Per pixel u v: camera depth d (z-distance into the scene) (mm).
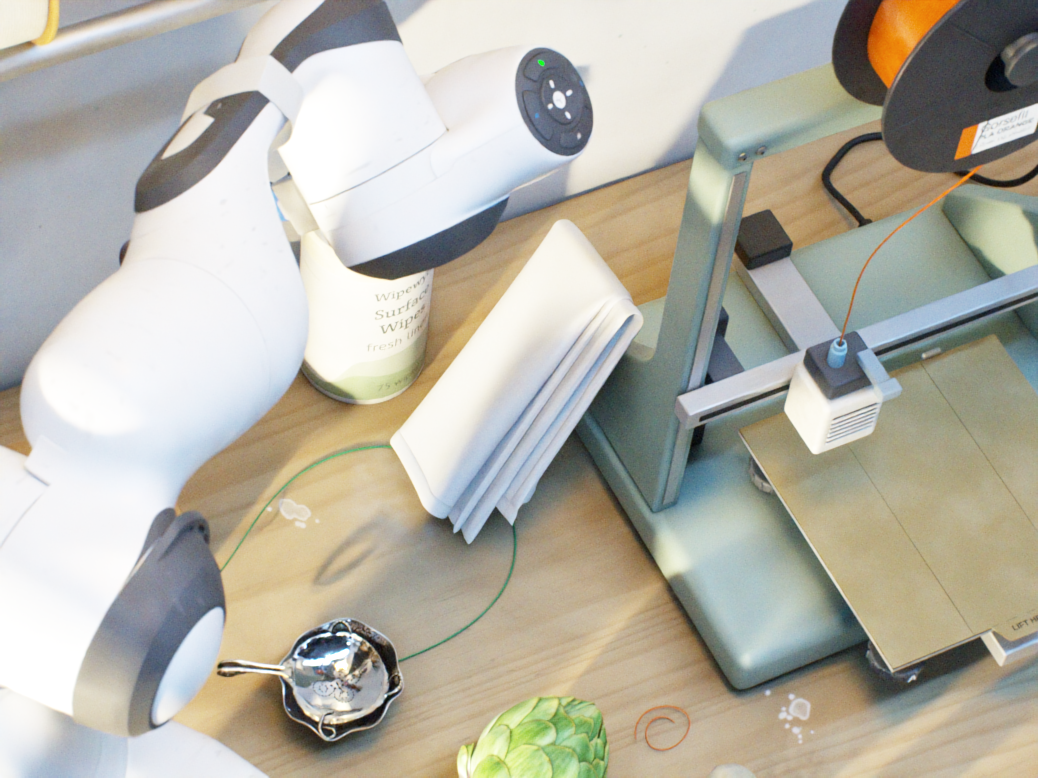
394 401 2475
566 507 2428
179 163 1673
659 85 2558
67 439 1551
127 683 1521
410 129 1814
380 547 2391
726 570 2340
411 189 1813
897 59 1917
